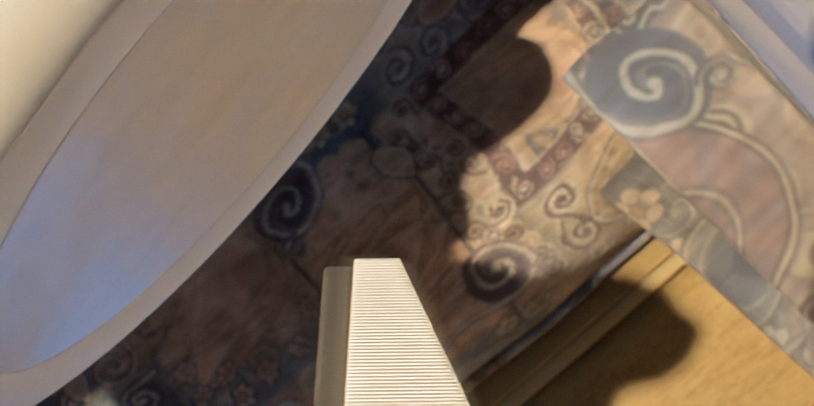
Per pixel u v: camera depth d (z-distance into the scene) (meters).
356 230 1.208
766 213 0.975
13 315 0.226
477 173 1.201
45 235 0.214
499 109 1.210
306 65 0.261
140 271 0.264
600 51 1.023
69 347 0.260
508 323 1.224
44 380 0.257
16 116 0.182
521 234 1.195
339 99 0.288
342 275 0.117
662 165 0.998
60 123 0.189
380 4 0.273
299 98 0.271
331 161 1.229
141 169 0.229
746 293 1.142
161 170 0.237
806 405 1.232
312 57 0.261
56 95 0.184
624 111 1.010
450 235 1.195
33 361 0.248
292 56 0.252
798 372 1.240
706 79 1.012
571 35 1.212
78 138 0.200
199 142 0.243
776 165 0.988
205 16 0.208
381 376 0.105
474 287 1.197
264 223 1.225
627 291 1.271
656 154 1.000
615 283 1.274
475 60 1.224
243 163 0.270
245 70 0.237
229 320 1.211
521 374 1.272
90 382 1.224
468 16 1.236
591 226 1.205
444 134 1.214
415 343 0.108
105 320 0.266
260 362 1.199
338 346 0.111
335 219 1.214
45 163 0.195
